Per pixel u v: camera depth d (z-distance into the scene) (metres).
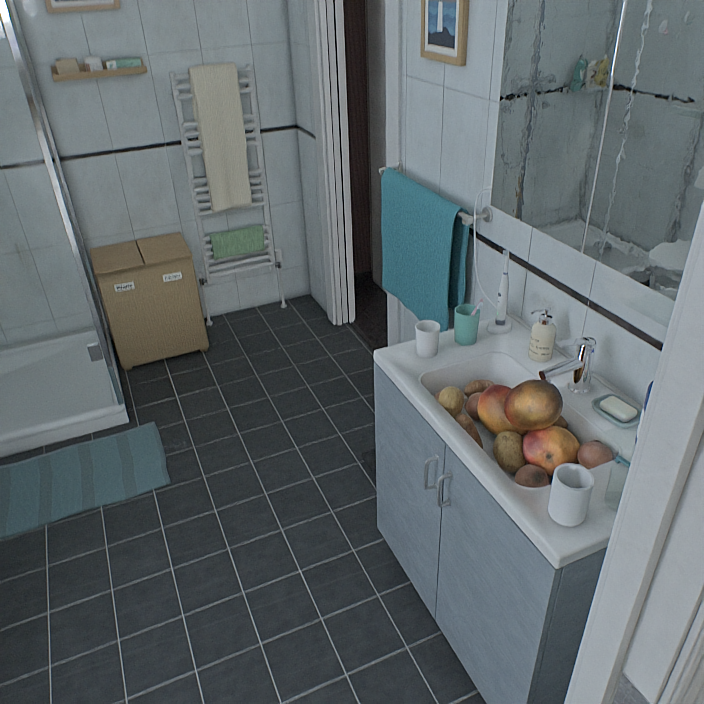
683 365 0.499
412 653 1.880
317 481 2.507
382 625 1.962
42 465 2.642
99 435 2.802
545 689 1.424
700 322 0.474
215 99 2.976
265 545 2.245
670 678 0.638
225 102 3.000
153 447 2.712
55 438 2.762
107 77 2.877
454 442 1.434
